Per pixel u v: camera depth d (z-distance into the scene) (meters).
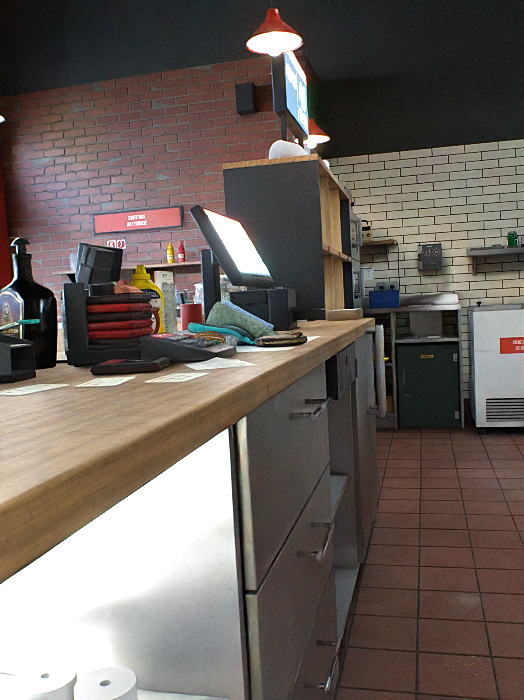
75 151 5.756
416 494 3.269
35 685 0.742
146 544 0.840
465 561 2.419
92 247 1.413
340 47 5.132
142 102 5.568
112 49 5.594
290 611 1.025
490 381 4.455
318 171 2.869
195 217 1.654
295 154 2.967
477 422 4.500
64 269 5.881
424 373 4.808
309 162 2.868
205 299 1.835
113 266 1.668
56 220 5.859
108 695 0.716
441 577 2.295
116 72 5.604
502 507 2.997
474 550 2.517
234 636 0.822
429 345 4.812
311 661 1.185
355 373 2.101
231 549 0.812
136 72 5.561
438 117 5.003
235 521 0.815
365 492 2.284
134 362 0.965
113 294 1.226
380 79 5.081
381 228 5.184
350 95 5.146
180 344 1.083
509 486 3.309
